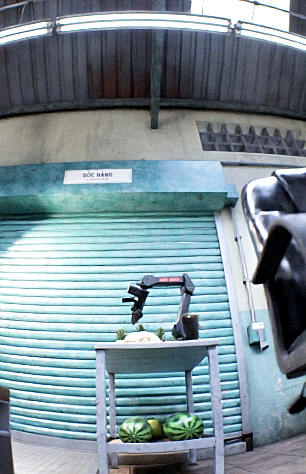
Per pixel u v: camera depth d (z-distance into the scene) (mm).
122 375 2232
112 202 2930
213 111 4160
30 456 1407
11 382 2136
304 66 3664
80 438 1924
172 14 1787
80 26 1811
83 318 2480
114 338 2396
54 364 2254
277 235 528
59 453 1650
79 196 2841
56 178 2900
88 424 2001
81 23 1827
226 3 3099
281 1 2946
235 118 4094
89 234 2930
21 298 2551
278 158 3674
